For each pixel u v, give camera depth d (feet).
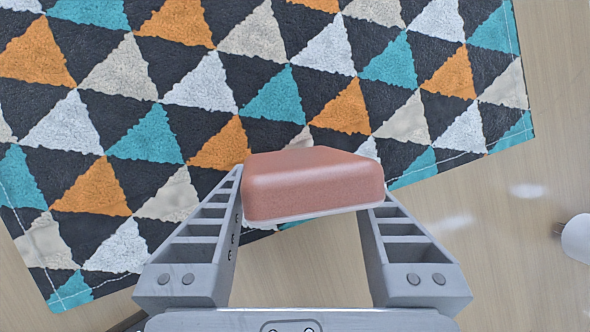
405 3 0.632
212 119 0.596
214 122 0.598
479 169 0.733
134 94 0.566
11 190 0.551
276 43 0.598
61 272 0.585
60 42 0.534
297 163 0.394
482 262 0.771
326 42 0.615
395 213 0.428
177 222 0.611
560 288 0.827
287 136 0.626
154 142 0.583
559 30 0.721
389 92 0.653
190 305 0.336
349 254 0.702
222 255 0.364
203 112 0.591
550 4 0.708
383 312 0.286
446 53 0.662
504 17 0.675
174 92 0.577
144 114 0.573
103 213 0.584
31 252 0.571
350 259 0.704
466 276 0.768
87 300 0.600
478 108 0.694
